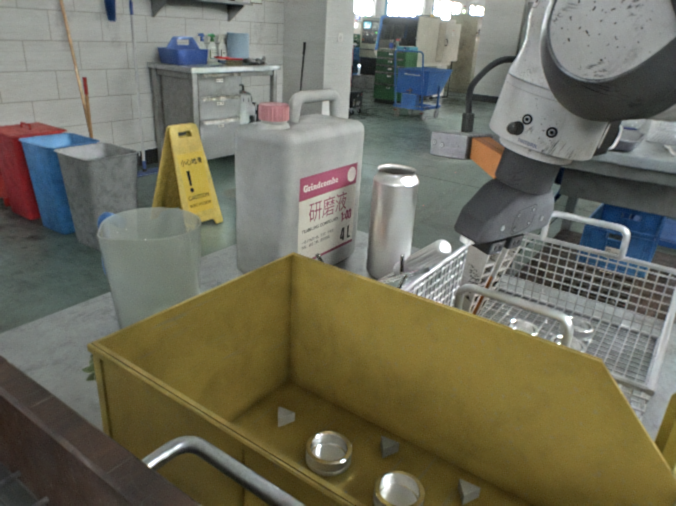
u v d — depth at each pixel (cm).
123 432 36.9
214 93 439.9
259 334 50.6
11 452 27.9
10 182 328.2
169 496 21.1
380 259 80.0
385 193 76.2
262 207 73.6
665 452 46.1
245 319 48.2
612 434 38.1
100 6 399.1
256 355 51.1
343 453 47.4
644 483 37.8
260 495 23.5
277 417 51.6
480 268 49.3
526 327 68.8
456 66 1179.3
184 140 321.6
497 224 45.1
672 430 45.3
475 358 42.9
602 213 295.4
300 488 26.9
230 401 49.7
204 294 43.1
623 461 38.2
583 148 42.0
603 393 37.7
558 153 41.8
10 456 28.2
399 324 46.4
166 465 34.6
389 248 79.0
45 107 386.3
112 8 396.3
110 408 37.0
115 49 417.6
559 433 40.5
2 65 356.5
